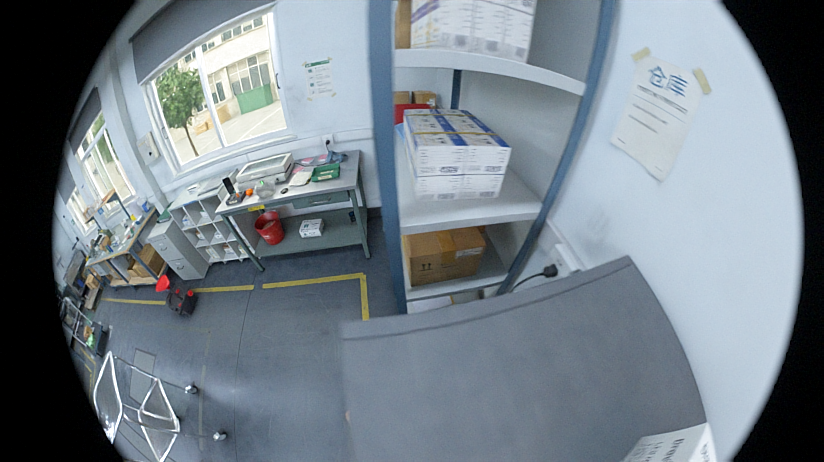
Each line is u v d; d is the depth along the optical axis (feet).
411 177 1.955
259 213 6.109
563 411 0.499
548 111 1.615
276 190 4.226
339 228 6.203
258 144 4.594
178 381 2.547
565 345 0.671
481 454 0.432
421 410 0.536
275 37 2.804
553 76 0.908
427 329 0.730
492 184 1.727
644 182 0.893
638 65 0.633
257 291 5.119
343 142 5.365
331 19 2.958
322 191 4.239
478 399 0.560
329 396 3.587
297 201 4.313
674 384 0.428
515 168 2.371
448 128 1.680
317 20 2.871
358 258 6.212
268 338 4.254
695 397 0.319
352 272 5.864
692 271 0.599
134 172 2.740
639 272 0.904
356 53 3.750
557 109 1.500
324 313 4.948
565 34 1.058
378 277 5.803
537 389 0.568
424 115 1.943
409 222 1.581
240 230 4.941
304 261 6.009
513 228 2.627
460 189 1.717
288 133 4.865
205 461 1.390
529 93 1.787
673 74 0.439
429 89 4.810
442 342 0.697
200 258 5.030
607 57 0.826
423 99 4.389
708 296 0.474
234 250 5.412
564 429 0.453
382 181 1.237
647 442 0.276
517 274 2.644
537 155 1.936
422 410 0.536
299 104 4.253
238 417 2.673
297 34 2.963
